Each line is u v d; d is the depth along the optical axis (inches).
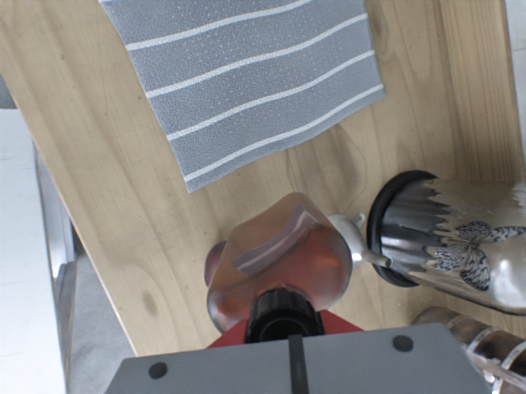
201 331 17.72
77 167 14.56
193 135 16.38
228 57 16.83
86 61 14.34
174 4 15.47
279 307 5.78
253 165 18.13
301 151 19.34
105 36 14.56
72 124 14.33
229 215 17.80
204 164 16.75
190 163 16.45
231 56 16.89
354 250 18.87
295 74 18.54
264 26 17.50
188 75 16.03
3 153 16.39
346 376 4.01
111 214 15.31
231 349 4.74
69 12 13.91
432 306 25.61
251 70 17.42
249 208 18.26
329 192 20.46
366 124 21.21
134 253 15.90
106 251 15.37
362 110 20.97
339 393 3.81
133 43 14.87
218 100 16.80
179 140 16.12
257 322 5.80
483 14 21.06
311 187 19.87
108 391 4.37
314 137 19.63
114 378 4.57
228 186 17.62
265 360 4.45
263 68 17.70
